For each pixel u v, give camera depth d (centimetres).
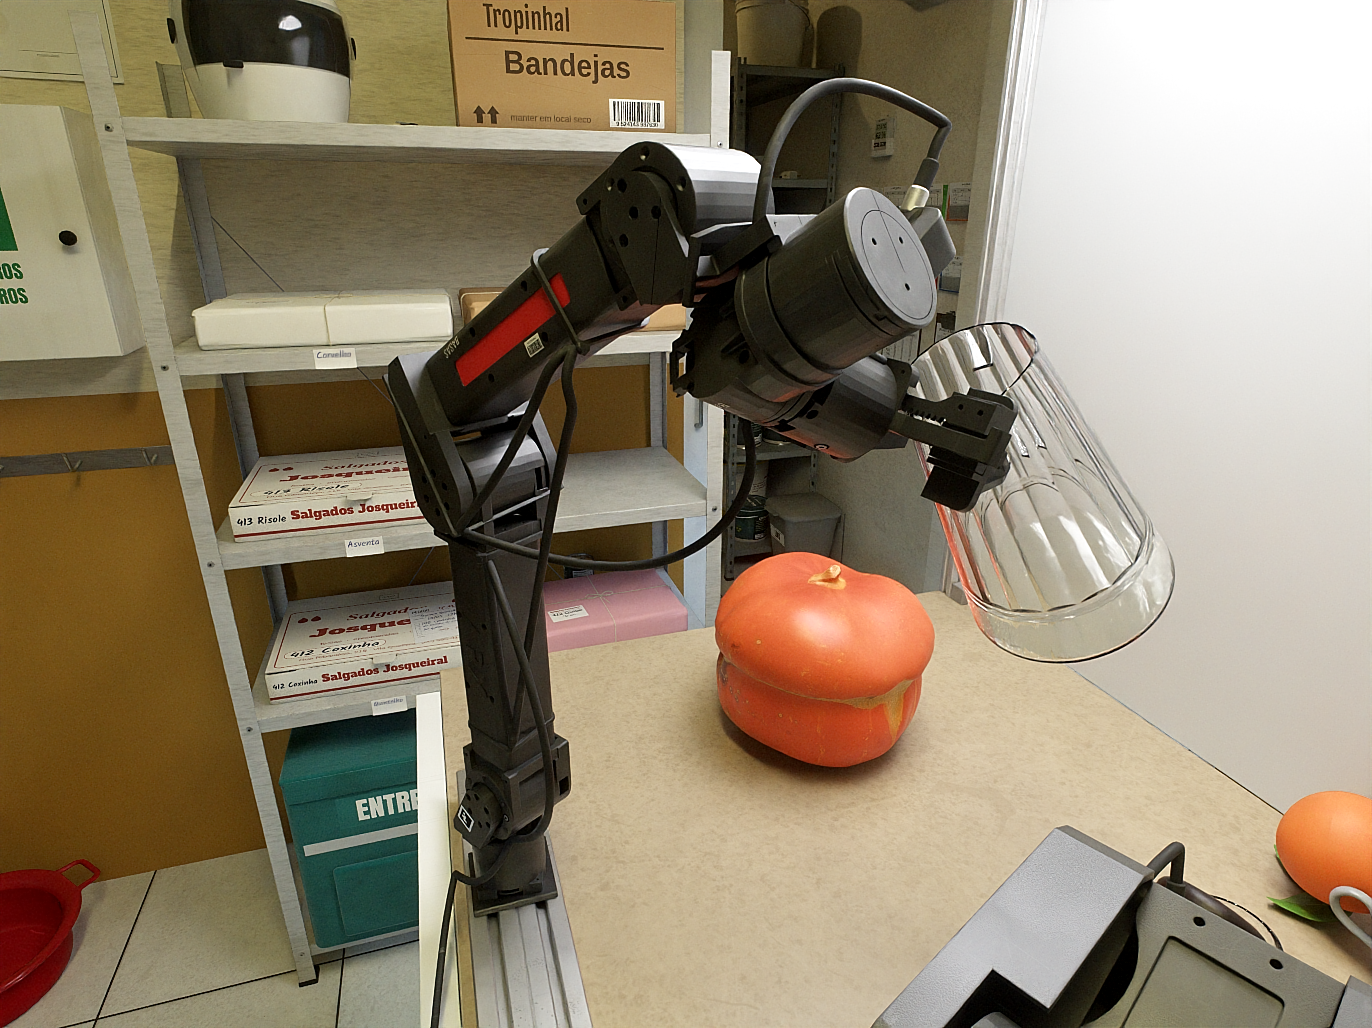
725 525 45.8
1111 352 97.0
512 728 57.4
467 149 121.2
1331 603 75.9
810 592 85.5
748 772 88.9
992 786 86.7
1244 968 18.5
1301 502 77.5
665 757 91.3
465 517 49.7
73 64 135.5
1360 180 69.7
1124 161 92.3
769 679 82.0
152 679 174.8
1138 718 98.5
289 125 111.9
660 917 70.6
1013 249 111.0
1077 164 98.8
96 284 135.6
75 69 135.8
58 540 159.9
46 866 181.9
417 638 153.6
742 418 42.6
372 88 149.9
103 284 136.0
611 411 185.7
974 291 213.6
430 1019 61.9
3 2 130.4
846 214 30.3
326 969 165.4
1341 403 73.1
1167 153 87.0
